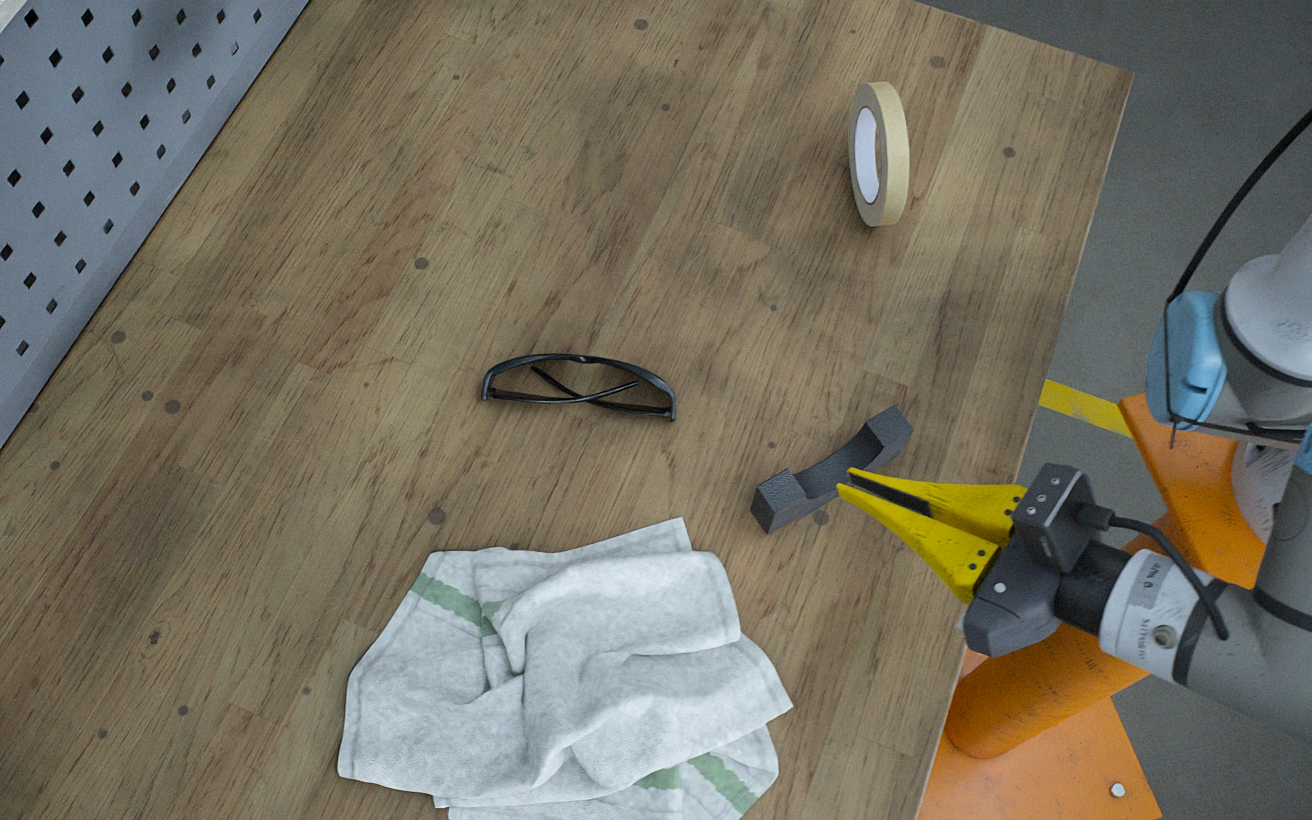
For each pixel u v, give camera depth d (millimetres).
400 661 865
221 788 837
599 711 806
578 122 1083
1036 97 1112
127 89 990
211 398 960
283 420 954
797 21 1140
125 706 858
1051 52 1134
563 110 1088
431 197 1045
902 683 883
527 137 1075
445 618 889
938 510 770
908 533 760
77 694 861
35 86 812
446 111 1084
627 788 838
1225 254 2115
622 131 1081
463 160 1062
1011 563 710
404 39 1117
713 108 1095
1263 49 2312
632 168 1065
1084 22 2326
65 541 907
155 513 919
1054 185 1071
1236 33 2327
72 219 898
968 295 1021
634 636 887
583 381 976
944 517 772
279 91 1087
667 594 893
